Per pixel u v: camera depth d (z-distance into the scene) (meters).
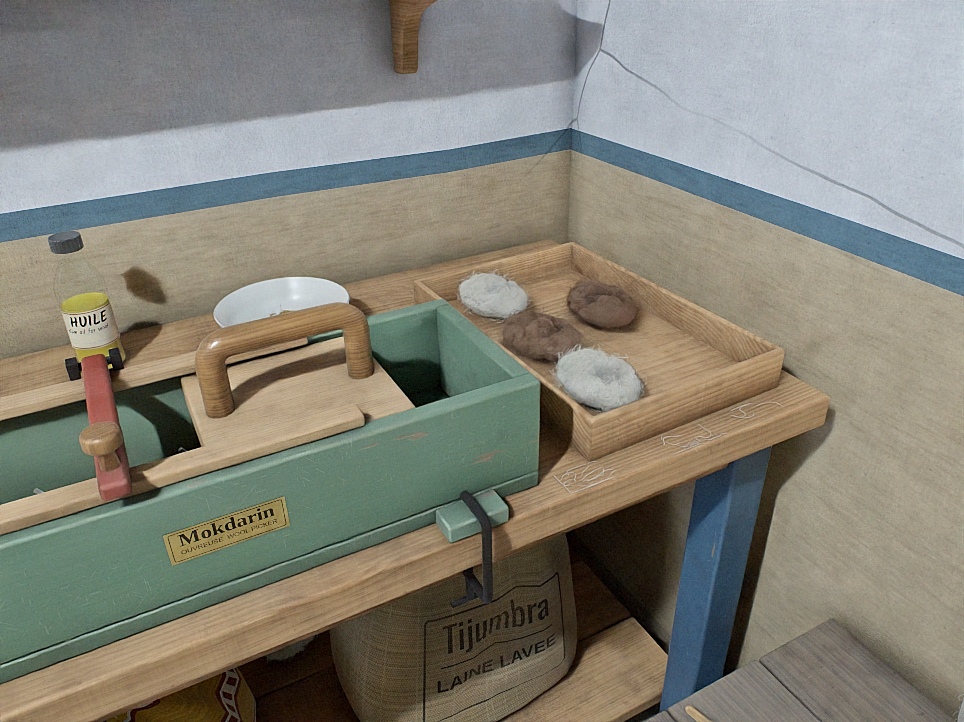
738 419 0.805
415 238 1.188
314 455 0.578
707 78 0.949
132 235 0.986
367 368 0.672
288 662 1.237
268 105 0.996
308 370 0.690
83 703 0.541
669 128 1.033
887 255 0.789
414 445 0.621
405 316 0.778
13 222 0.916
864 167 0.787
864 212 0.800
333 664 1.233
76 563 0.523
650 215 1.114
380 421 0.608
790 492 1.001
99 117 0.911
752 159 0.917
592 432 0.727
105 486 0.501
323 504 0.603
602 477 0.725
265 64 0.973
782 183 0.886
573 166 1.261
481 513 0.645
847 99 0.785
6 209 0.907
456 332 0.757
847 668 0.903
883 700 0.865
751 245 0.953
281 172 1.042
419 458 0.630
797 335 0.923
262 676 1.214
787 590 1.055
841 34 0.773
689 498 1.204
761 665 0.909
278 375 0.683
